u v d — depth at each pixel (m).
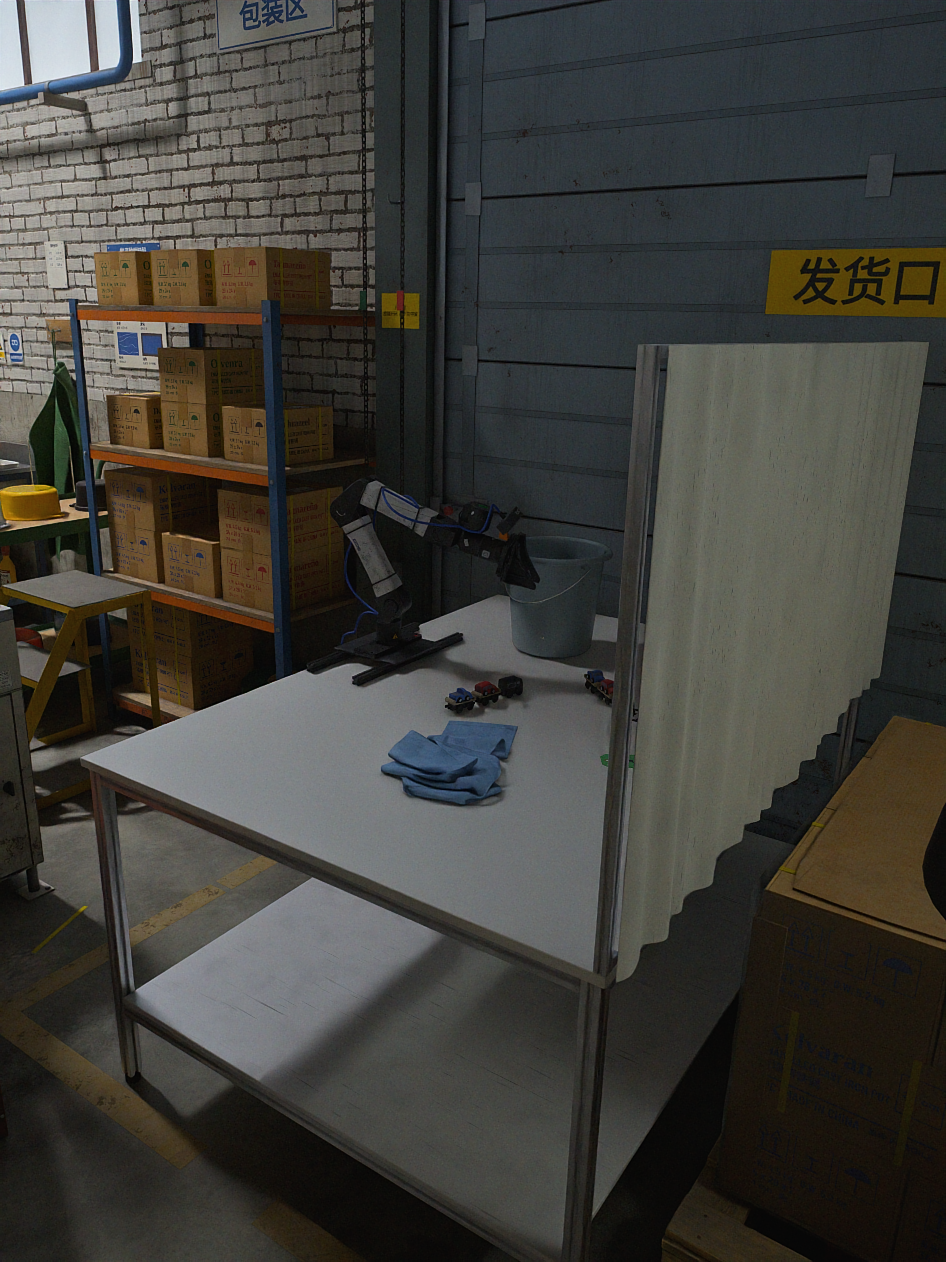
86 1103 2.042
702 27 2.523
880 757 2.006
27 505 3.902
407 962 2.159
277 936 2.239
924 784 1.890
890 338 2.441
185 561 3.537
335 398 3.660
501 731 2.034
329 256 3.220
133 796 1.819
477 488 3.278
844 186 2.420
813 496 1.645
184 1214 1.795
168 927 2.639
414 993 2.060
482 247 3.050
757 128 2.504
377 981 2.095
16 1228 1.757
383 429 3.373
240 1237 1.752
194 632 3.710
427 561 3.421
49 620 5.096
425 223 3.079
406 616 3.390
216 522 3.783
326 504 3.411
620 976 1.269
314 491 3.348
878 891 1.525
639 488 1.084
